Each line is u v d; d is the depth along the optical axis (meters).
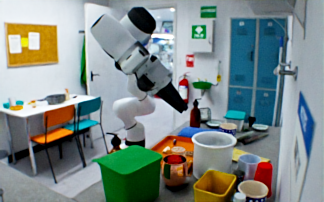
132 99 1.340
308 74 0.395
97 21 0.618
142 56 0.588
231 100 2.956
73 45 3.480
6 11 2.454
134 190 0.647
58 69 3.280
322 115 0.235
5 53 2.520
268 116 2.780
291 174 0.452
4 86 2.556
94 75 3.364
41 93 3.057
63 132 2.644
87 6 3.138
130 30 0.692
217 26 3.301
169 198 0.742
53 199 0.700
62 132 2.644
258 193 0.660
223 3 3.195
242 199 0.501
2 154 2.517
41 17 2.901
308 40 0.422
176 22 3.562
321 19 0.278
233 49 2.824
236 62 2.838
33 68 2.900
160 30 7.115
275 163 0.967
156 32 6.798
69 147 3.271
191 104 3.718
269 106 2.754
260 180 0.722
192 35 3.341
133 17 0.684
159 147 1.143
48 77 3.136
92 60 3.370
